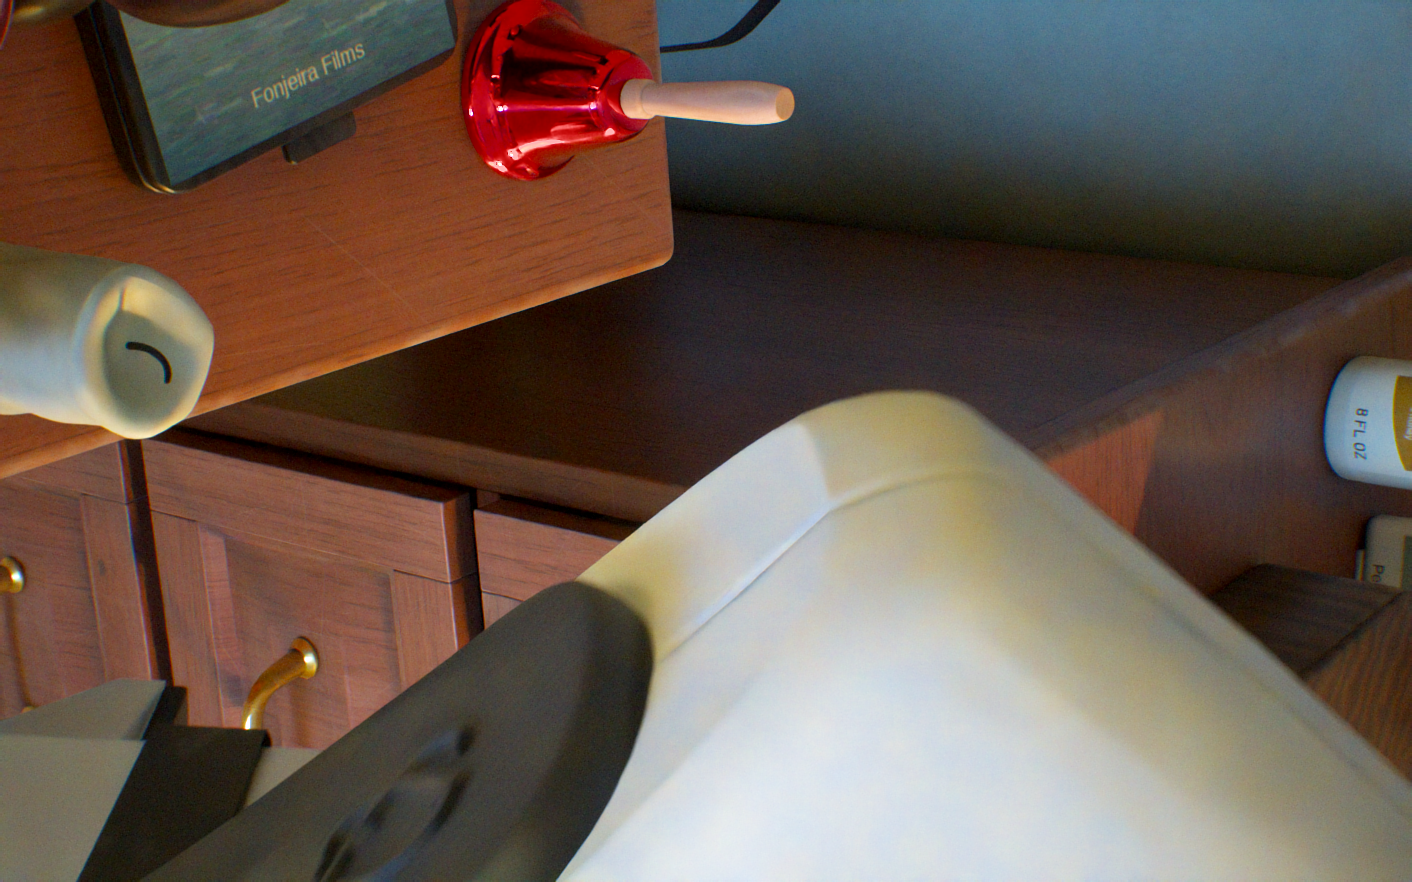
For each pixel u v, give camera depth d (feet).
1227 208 4.792
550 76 2.882
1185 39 4.758
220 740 0.545
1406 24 4.469
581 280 3.108
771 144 5.466
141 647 4.560
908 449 0.237
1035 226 5.082
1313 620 3.801
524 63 2.899
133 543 4.500
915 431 0.241
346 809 0.260
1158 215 4.893
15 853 0.504
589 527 3.766
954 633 0.211
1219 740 0.222
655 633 0.243
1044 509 0.233
